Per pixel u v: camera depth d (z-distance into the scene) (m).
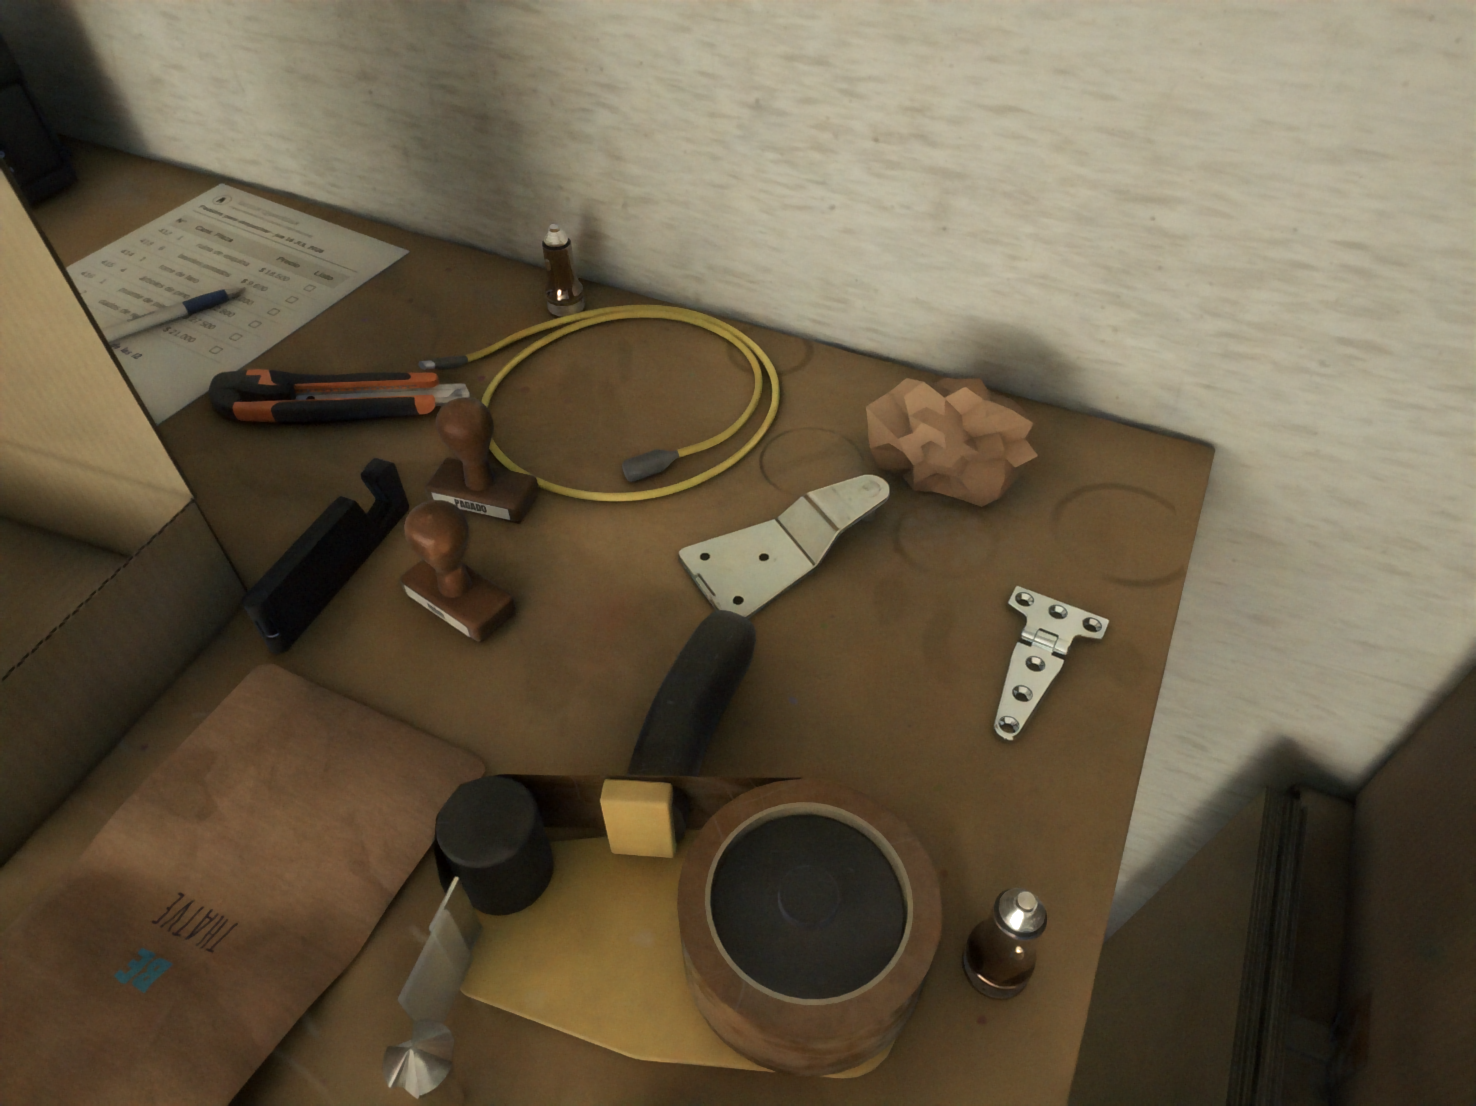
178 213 0.851
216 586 0.547
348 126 0.800
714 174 0.687
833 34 0.589
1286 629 0.746
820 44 0.597
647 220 0.737
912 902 0.402
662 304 0.766
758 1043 0.387
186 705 0.530
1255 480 0.672
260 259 0.806
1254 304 0.593
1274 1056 0.649
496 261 0.805
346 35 0.740
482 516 0.619
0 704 0.446
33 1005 0.420
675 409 0.685
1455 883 0.590
